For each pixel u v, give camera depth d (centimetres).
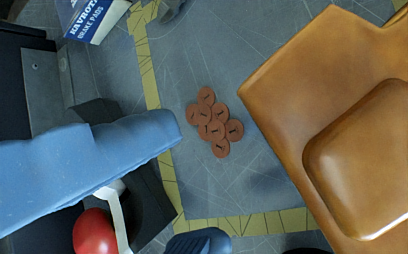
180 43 24.6
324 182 9.5
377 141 8.6
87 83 32.3
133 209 24.1
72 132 8.1
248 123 21.8
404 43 9.4
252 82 11.7
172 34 25.0
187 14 24.0
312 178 10.0
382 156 8.5
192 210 25.2
